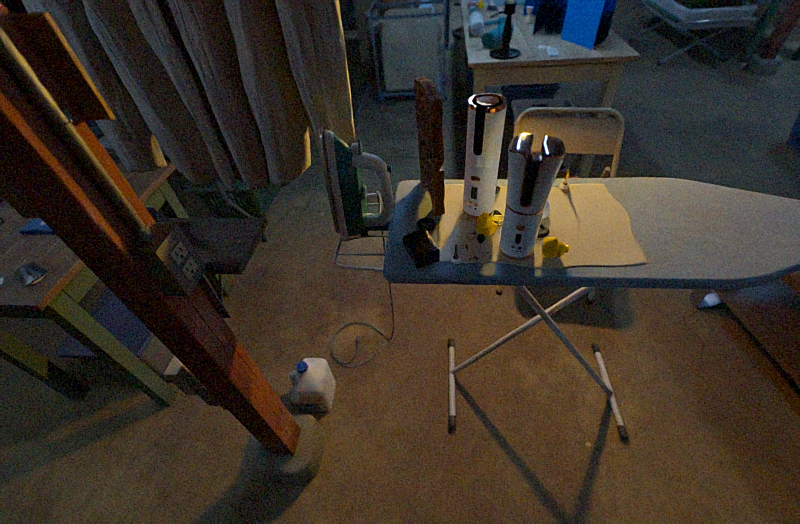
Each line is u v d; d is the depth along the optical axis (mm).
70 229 556
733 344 1581
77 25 782
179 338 764
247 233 807
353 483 1313
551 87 2911
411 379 1573
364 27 3847
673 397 1443
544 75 1957
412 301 1867
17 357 1362
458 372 1580
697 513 1184
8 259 1145
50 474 1407
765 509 1179
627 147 2731
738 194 935
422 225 918
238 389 926
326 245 2209
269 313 1878
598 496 1234
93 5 738
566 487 1259
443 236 901
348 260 2106
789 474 1240
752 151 2581
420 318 1790
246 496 1308
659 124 2935
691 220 880
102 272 626
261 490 1318
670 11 3625
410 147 2959
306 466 1264
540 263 817
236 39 770
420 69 3345
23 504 1341
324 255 2149
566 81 1969
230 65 826
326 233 2287
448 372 1583
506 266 819
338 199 865
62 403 1610
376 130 3208
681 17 3447
